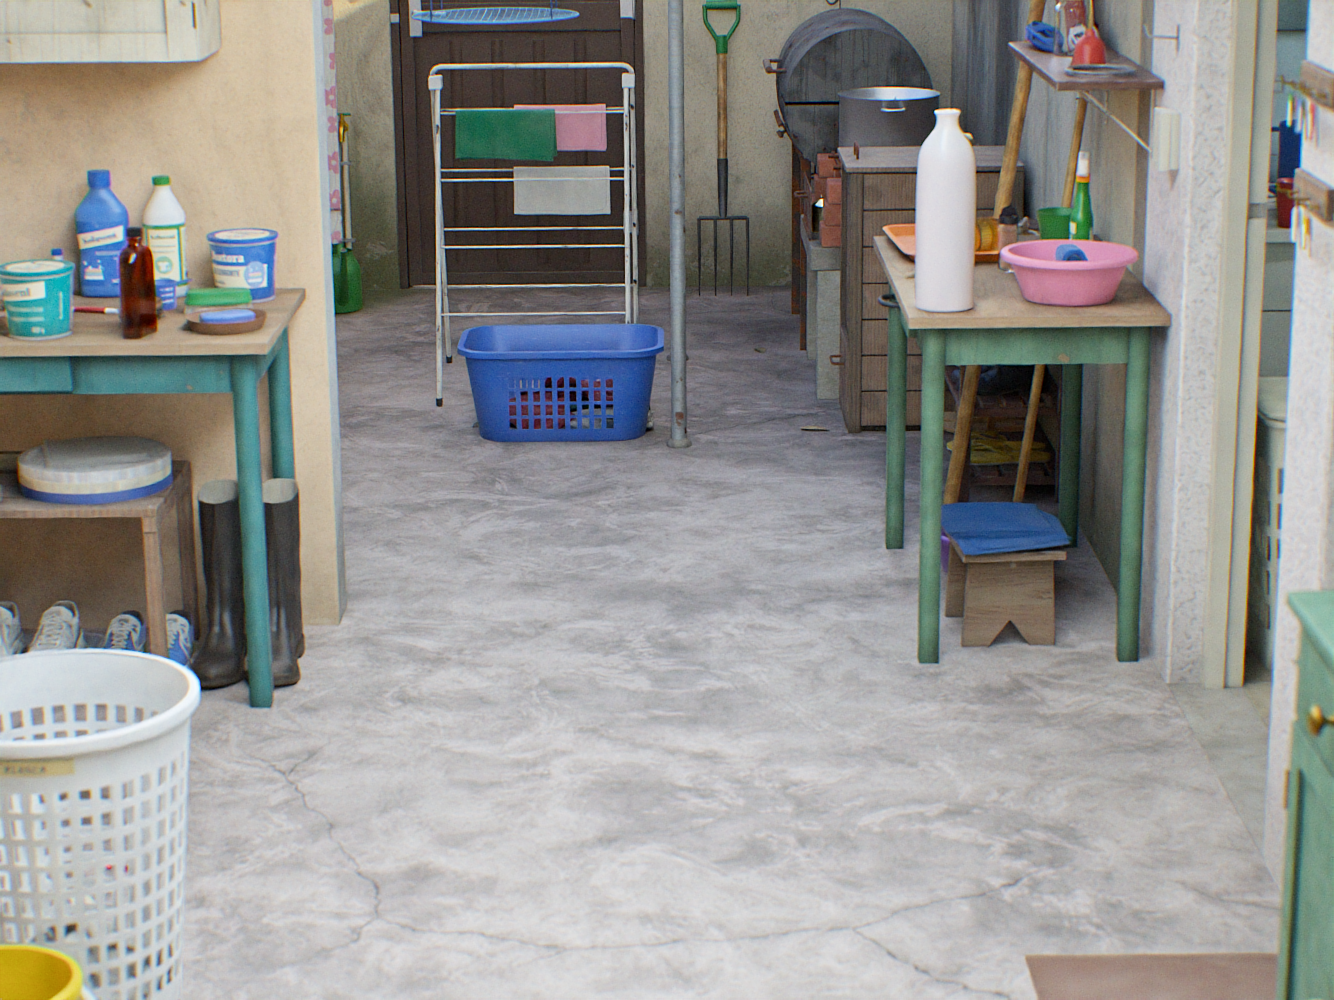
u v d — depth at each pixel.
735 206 9.547
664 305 9.285
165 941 3.943
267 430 5.700
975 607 5.606
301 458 5.716
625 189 7.845
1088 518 6.388
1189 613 5.358
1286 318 6.024
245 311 5.203
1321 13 4.066
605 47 9.415
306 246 5.593
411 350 8.597
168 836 3.896
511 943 4.225
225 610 5.520
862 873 4.480
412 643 5.692
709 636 5.718
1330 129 4.017
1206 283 5.177
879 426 7.479
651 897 4.393
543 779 4.914
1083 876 4.459
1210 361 5.219
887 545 6.345
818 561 6.254
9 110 5.517
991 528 5.620
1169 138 5.196
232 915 4.339
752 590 6.037
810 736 5.119
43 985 3.709
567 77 9.443
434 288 9.634
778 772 4.937
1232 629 5.335
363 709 5.292
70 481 5.293
